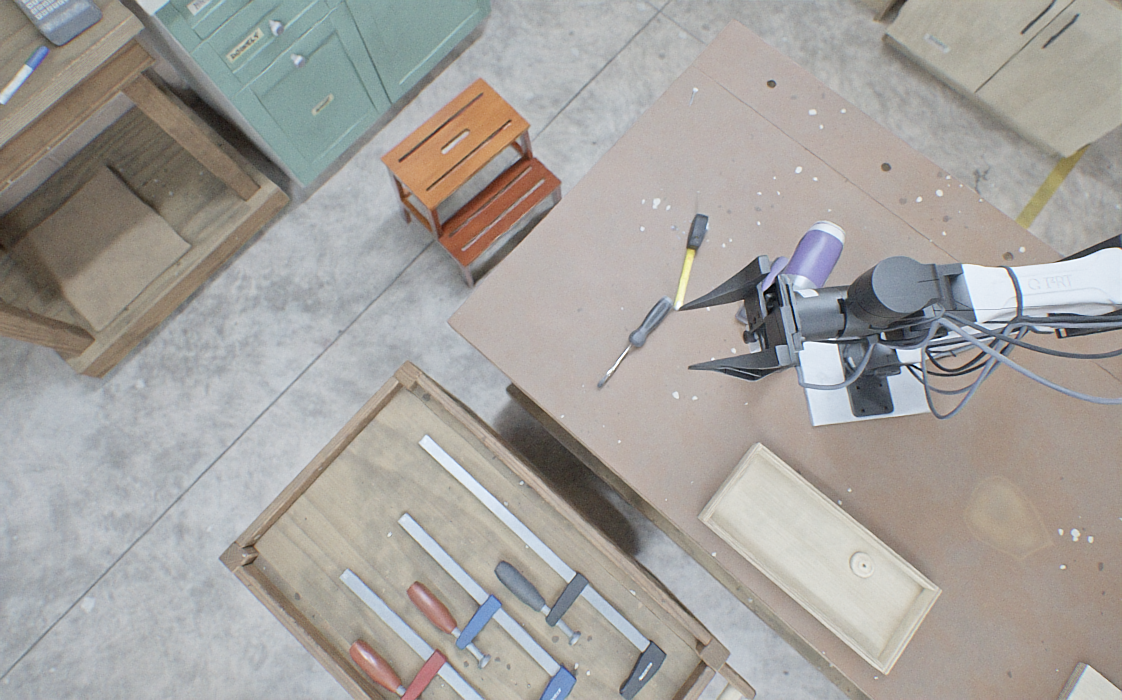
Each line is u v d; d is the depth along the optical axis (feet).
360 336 6.412
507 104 5.569
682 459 3.375
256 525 3.233
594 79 7.131
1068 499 3.340
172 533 5.951
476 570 3.298
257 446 6.146
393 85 6.440
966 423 3.431
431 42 6.489
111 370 6.311
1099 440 3.415
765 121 3.855
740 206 3.722
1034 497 3.342
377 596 3.238
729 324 3.553
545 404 3.439
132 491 6.038
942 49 6.599
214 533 5.954
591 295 3.587
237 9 4.467
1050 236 6.722
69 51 3.860
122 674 5.665
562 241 3.662
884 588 3.211
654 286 3.602
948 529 3.300
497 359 3.496
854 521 3.196
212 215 6.147
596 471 5.614
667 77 7.144
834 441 3.403
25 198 6.222
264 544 3.321
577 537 3.340
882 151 3.813
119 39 3.958
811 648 5.243
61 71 3.827
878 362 3.015
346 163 6.864
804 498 3.313
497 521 3.356
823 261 2.858
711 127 3.843
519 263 3.629
